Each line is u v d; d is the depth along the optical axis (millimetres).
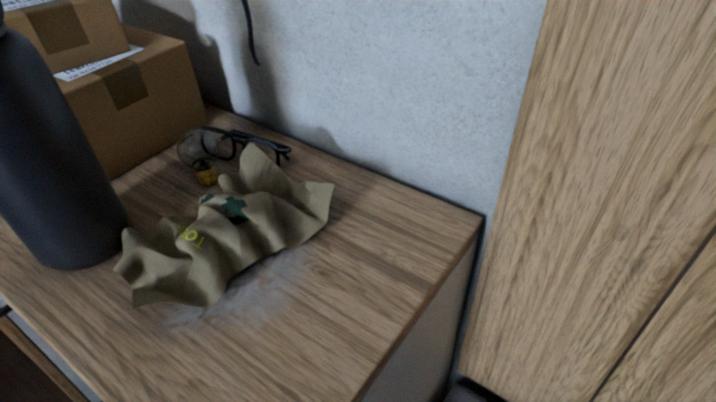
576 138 362
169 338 380
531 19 350
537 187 410
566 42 327
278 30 524
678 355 423
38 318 400
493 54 384
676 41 289
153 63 538
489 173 457
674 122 315
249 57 584
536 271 468
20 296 419
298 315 393
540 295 485
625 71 315
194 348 372
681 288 383
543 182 403
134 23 708
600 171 366
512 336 552
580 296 452
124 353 371
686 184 333
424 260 436
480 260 538
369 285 415
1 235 481
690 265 366
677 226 355
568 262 437
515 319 531
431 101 450
